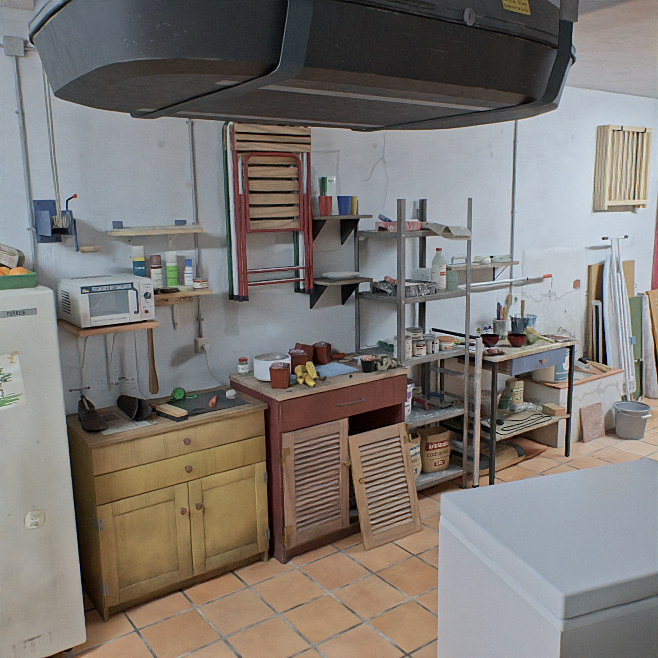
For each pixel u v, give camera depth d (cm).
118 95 138.8
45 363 231.6
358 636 266.6
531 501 191.7
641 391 554.5
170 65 114.1
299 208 341.8
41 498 237.1
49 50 134.3
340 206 348.8
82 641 253.4
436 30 132.8
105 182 295.0
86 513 281.4
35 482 235.1
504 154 443.9
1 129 268.4
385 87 134.9
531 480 206.0
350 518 347.9
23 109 272.0
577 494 195.7
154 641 265.8
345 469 332.1
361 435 336.6
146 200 306.9
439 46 134.7
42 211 269.3
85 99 143.2
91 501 272.2
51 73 139.0
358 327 383.6
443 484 408.1
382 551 331.1
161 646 262.7
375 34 125.2
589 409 476.9
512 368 398.3
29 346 227.8
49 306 229.8
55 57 132.8
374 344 399.9
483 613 179.1
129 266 306.5
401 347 355.8
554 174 477.5
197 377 334.4
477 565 180.1
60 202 285.2
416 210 404.9
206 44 111.9
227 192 326.0
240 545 311.2
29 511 235.3
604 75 437.8
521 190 458.9
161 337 320.3
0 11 262.5
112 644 264.4
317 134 356.1
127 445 271.6
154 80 122.9
